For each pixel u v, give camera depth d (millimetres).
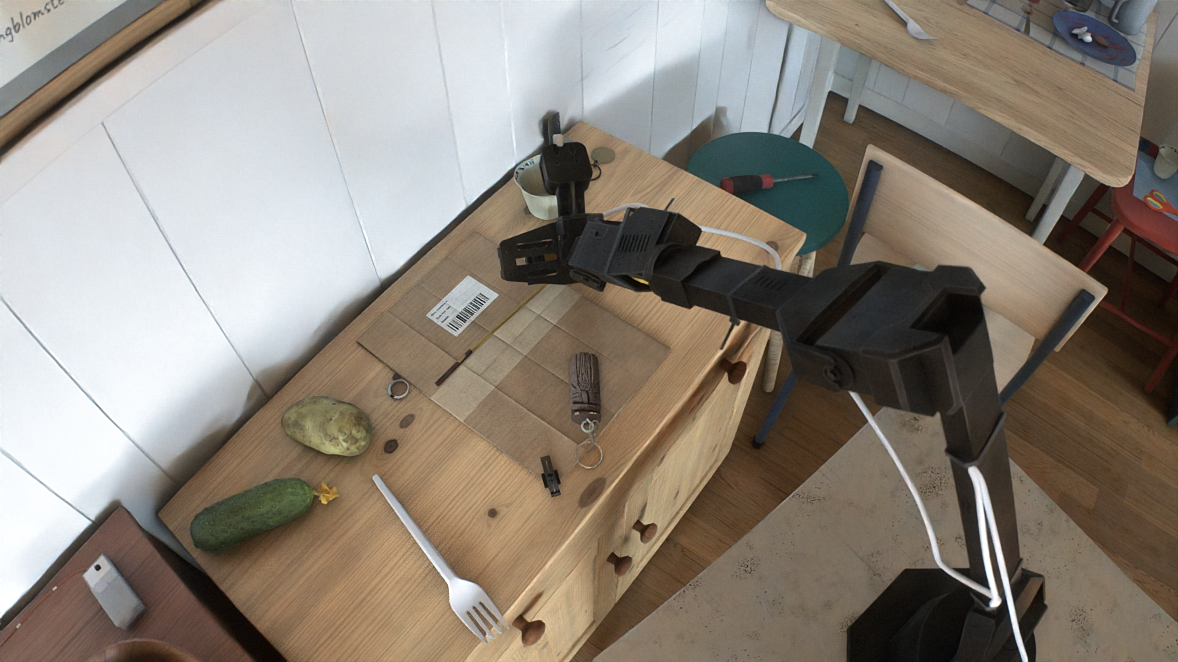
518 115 981
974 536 444
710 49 1372
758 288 520
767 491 1501
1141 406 1560
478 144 942
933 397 406
